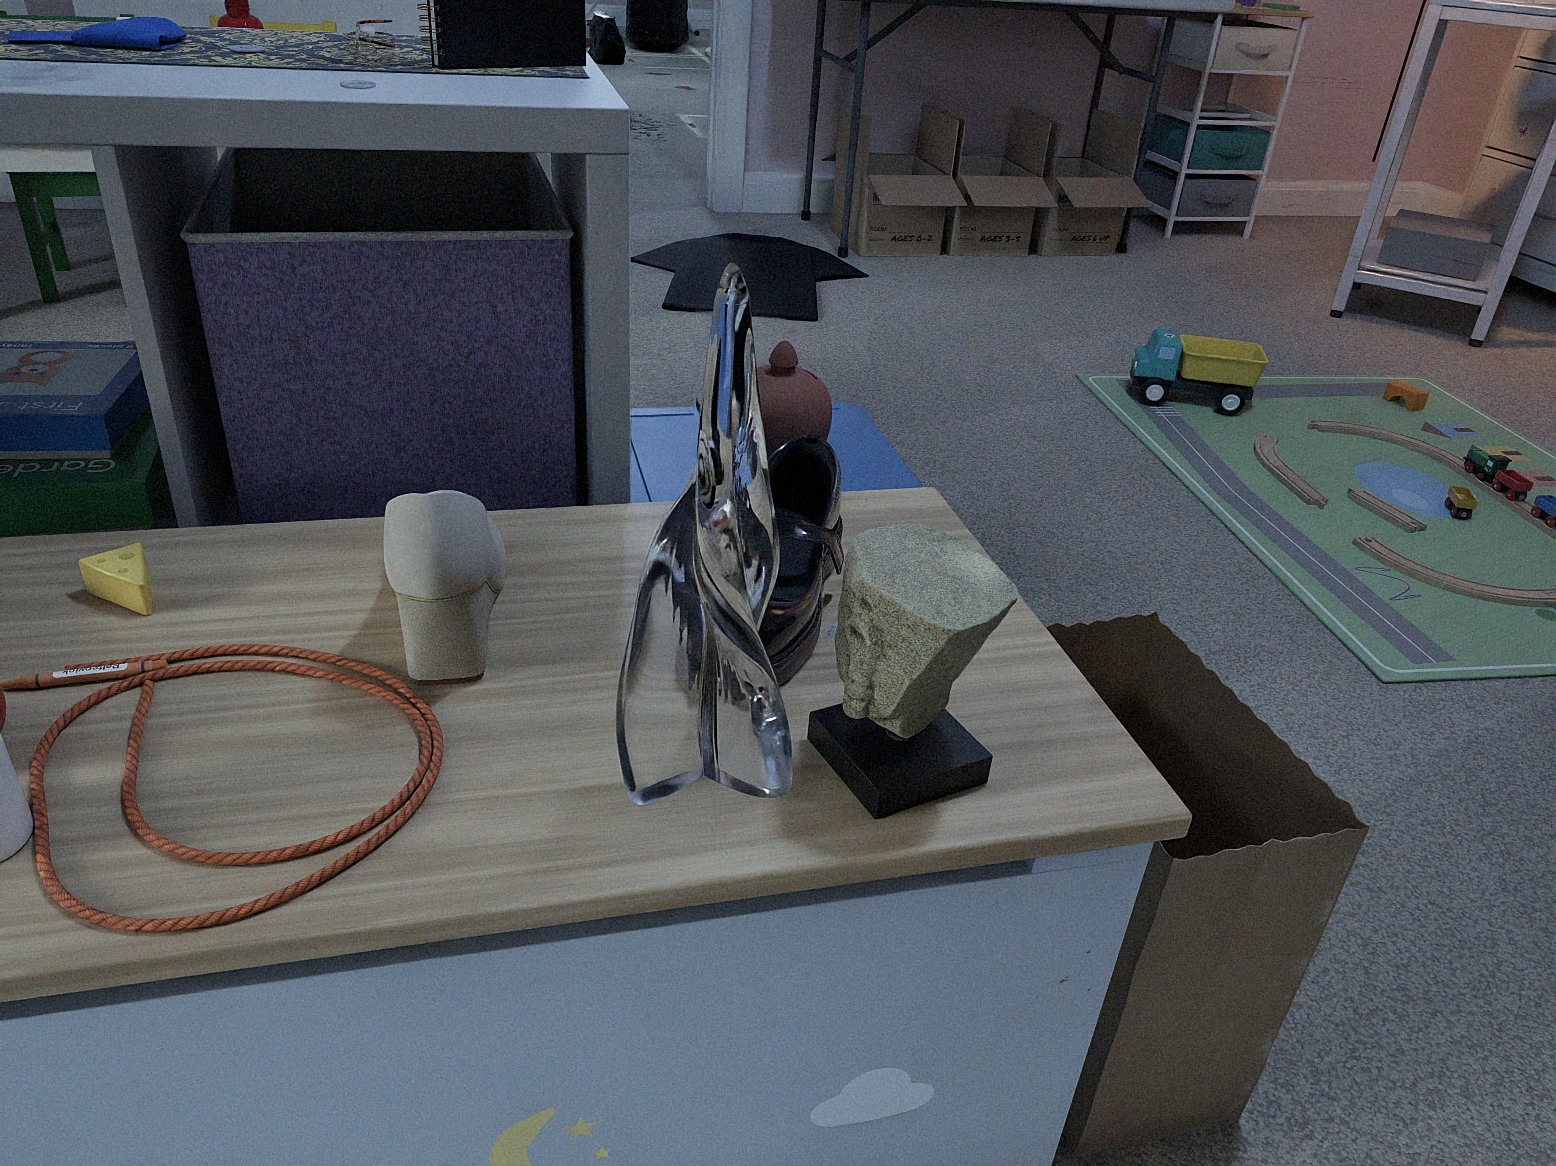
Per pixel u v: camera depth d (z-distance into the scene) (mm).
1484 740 1569
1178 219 3822
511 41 1020
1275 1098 1072
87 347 1152
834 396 2471
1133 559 1940
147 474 1024
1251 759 988
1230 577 1909
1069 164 3735
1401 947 1241
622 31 7739
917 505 1002
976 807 675
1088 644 1100
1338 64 4021
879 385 2543
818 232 3621
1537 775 1511
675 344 2679
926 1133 819
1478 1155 1036
